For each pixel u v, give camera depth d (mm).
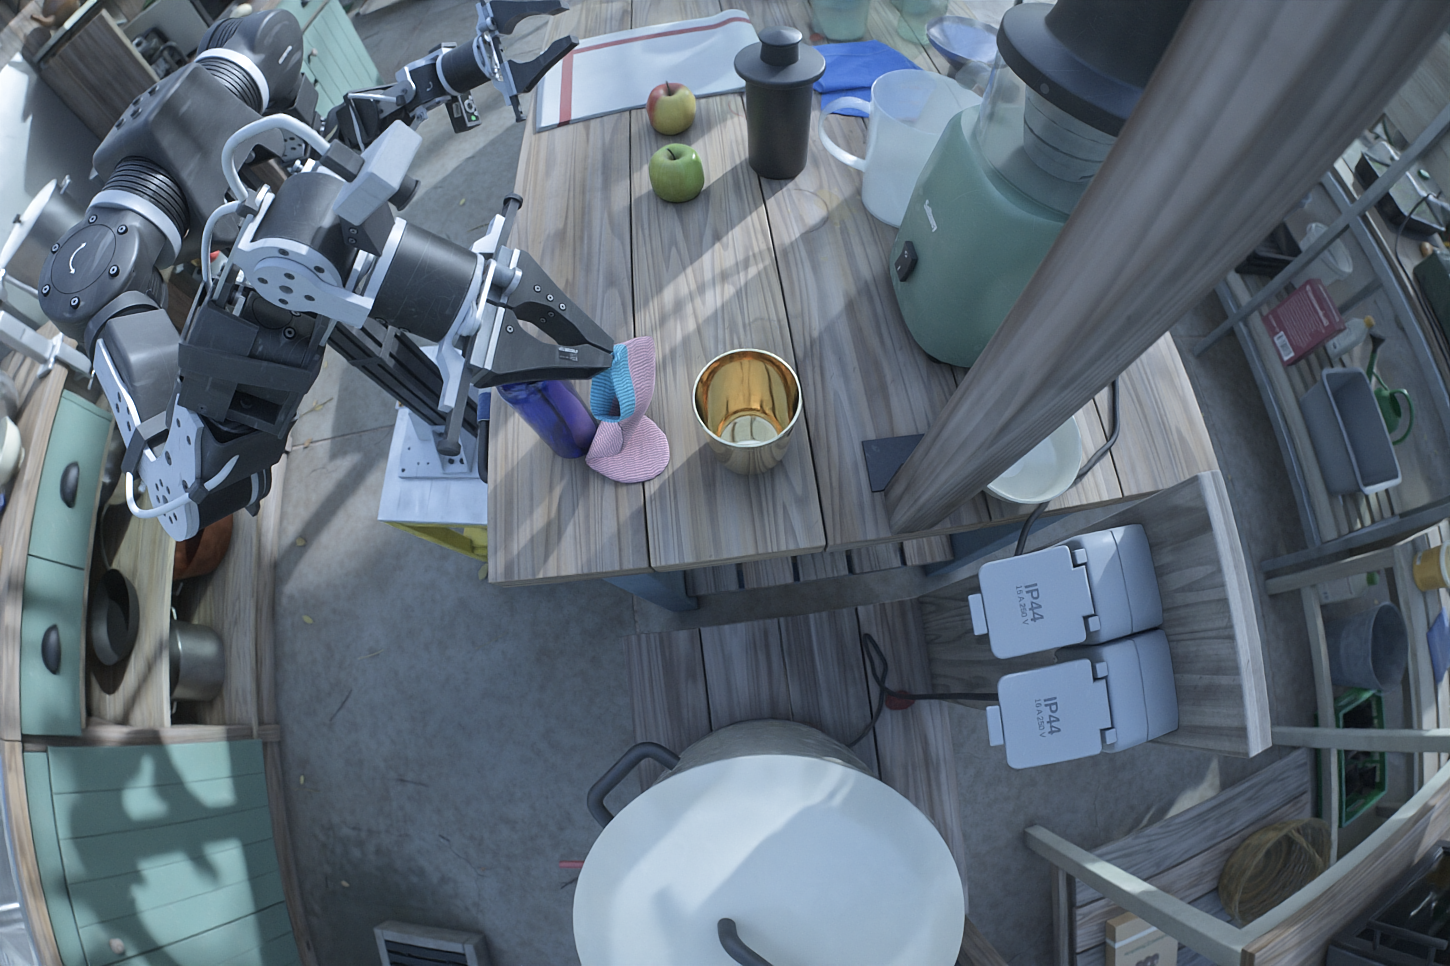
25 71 455
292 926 972
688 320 546
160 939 533
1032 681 306
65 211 626
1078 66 242
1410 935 217
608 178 614
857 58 671
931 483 356
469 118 572
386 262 232
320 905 1058
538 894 1109
